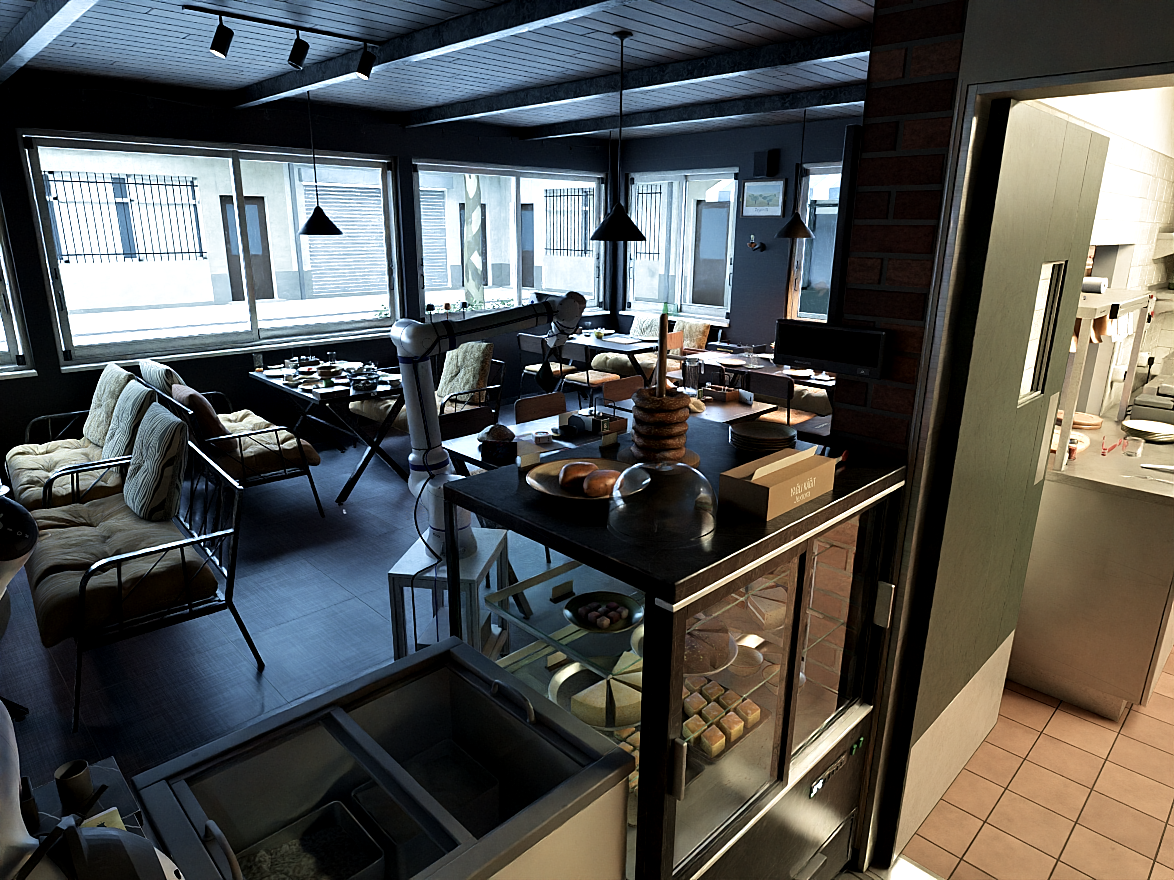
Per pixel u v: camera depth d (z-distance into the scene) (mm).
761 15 3190
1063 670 2890
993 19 1496
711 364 5449
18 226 4550
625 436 2002
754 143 6797
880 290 1767
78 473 3673
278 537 4364
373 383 4845
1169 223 3916
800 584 1519
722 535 1366
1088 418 3428
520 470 1712
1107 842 2236
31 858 380
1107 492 2669
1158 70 1329
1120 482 2670
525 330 7602
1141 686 2708
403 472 5148
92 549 3031
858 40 3387
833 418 1918
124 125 4827
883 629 1905
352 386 4908
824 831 1915
